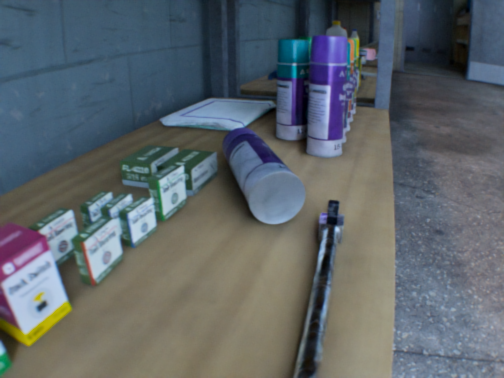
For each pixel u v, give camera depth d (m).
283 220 0.444
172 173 0.453
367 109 1.065
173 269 0.360
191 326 0.288
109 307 0.304
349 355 0.257
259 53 1.757
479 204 0.976
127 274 0.350
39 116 0.609
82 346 0.259
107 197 0.422
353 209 0.478
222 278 0.348
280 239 0.413
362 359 0.252
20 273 0.243
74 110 0.695
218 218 0.459
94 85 0.740
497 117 2.107
